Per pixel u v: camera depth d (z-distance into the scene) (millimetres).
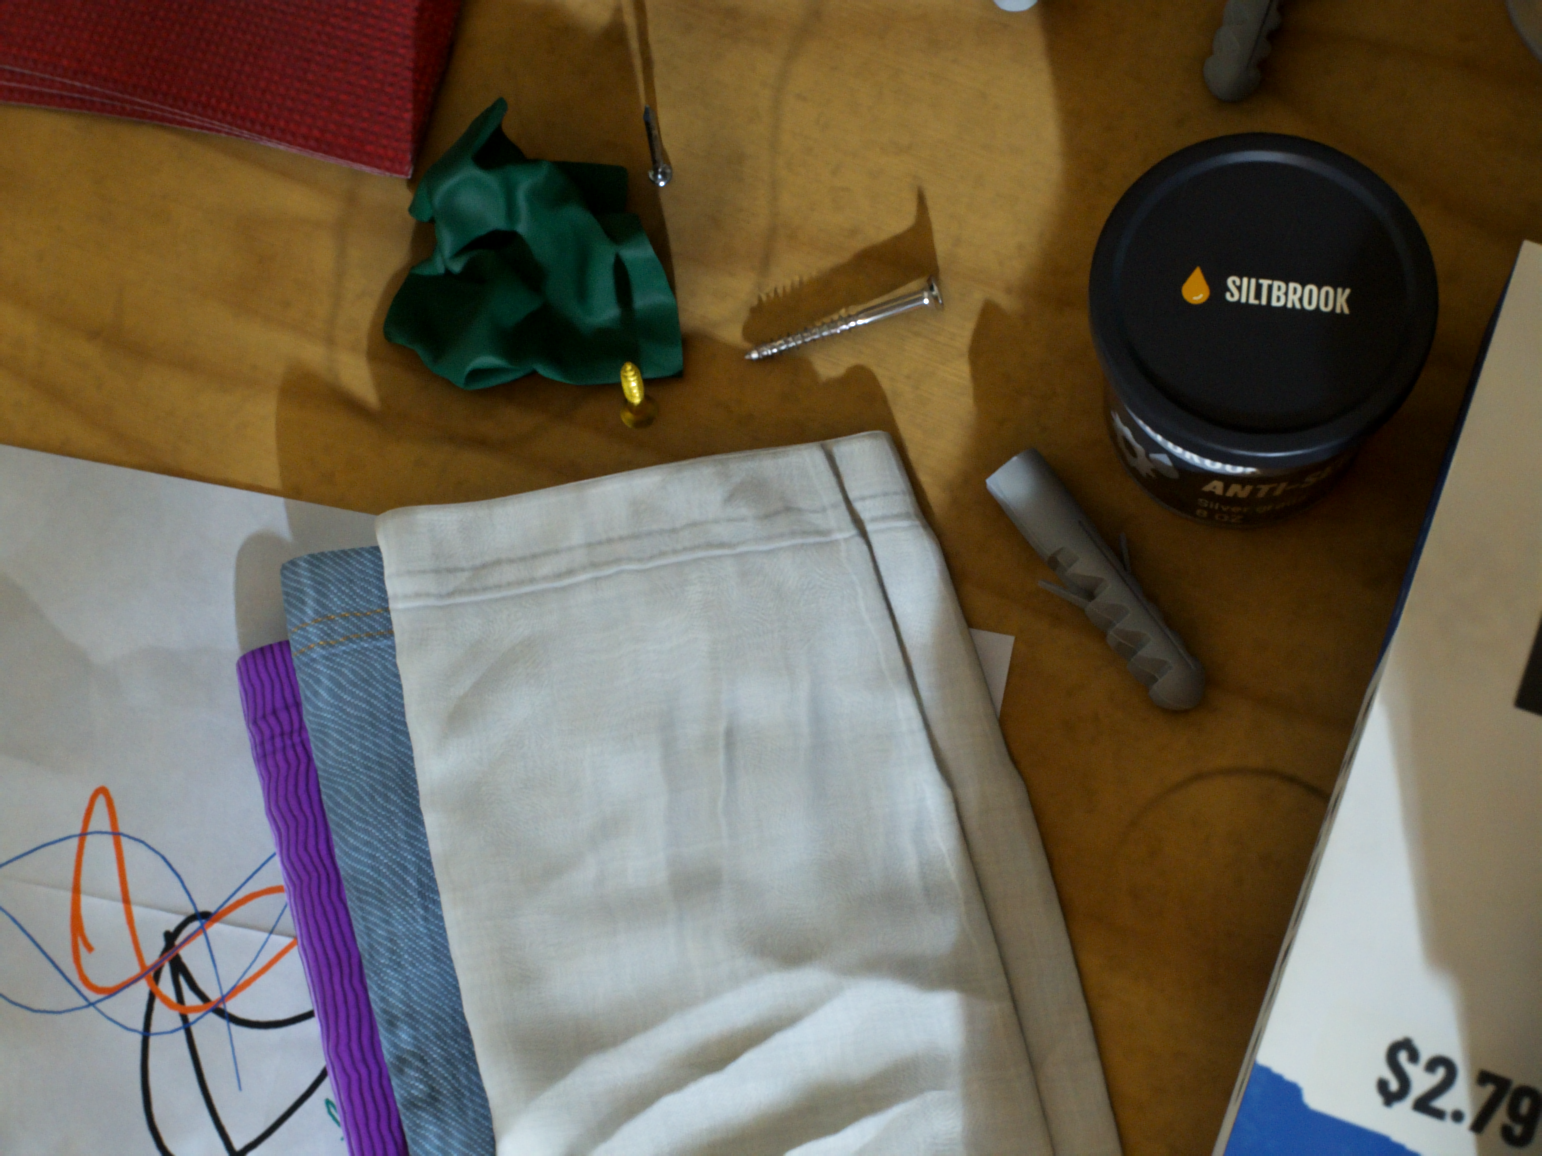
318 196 805
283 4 814
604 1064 718
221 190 807
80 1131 737
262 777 753
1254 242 714
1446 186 792
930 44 810
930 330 787
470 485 780
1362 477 771
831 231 796
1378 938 656
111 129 814
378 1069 725
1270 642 759
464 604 753
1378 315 707
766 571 756
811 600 755
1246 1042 731
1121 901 742
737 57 811
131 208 807
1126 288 712
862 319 783
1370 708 674
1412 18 806
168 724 765
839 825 737
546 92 811
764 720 744
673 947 728
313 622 752
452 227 781
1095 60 807
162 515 781
